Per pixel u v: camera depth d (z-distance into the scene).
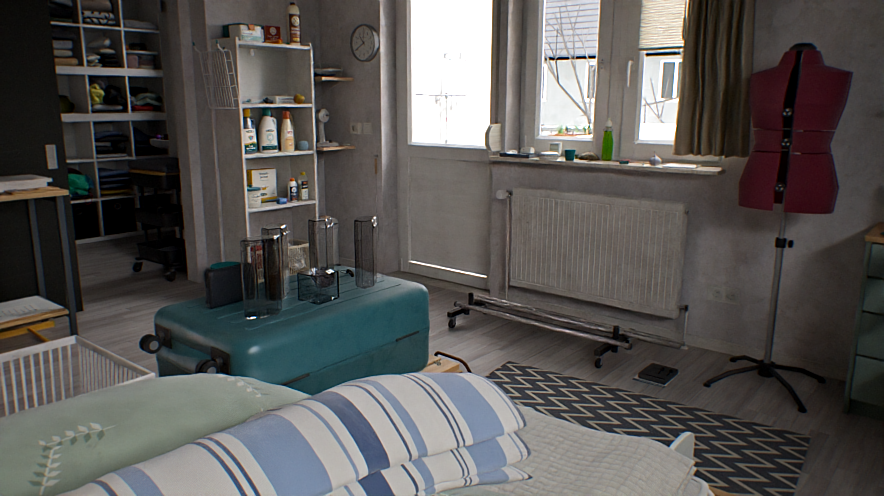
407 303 1.859
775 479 2.222
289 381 1.557
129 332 3.627
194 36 4.301
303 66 4.572
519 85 4.035
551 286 3.837
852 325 2.975
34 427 0.855
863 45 2.783
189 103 4.381
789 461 2.334
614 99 3.676
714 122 3.067
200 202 4.541
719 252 3.297
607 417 2.656
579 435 1.667
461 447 0.847
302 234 4.875
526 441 1.633
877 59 2.760
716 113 3.047
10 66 3.507
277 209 4.818
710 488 1.542
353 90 4.761
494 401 0.913
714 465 2.307
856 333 2.626
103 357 1.418
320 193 5.108
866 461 2.342
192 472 0.591
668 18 3.396
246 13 4.407
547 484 1.443
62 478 0.798
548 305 3.976
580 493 1.393
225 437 0.647
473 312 3.988
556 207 3.729
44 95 3.650
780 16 2.962
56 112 3.708
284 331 1.554
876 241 2.523
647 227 3.406
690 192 3.341
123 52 5.908
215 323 1.596
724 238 3.271
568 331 3.322
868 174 2.845
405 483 0.742
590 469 1.493
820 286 3.032
